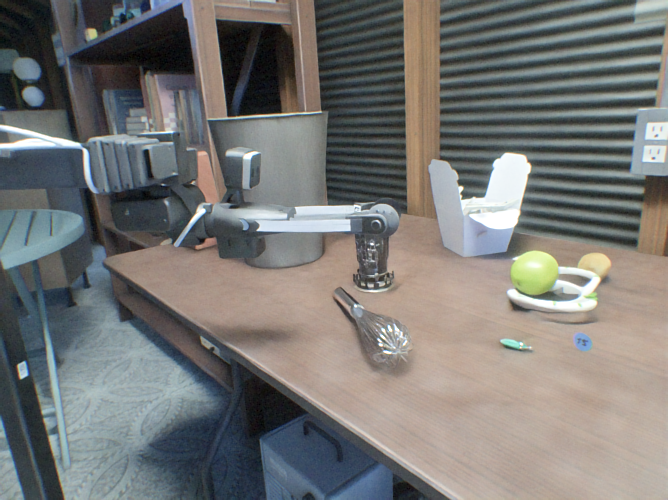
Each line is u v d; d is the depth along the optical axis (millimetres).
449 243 1052
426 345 649
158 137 564
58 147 522
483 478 418
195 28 1295
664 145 873
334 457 1044
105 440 1700
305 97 1551
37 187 547
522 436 466
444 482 416
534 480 412
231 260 1076
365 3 1501
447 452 451
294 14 1493
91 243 4442
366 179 1675
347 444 1081
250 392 1627
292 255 993
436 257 1010
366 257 833
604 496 393
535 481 411
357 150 1679
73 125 4506
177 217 582
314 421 1167
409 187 1410
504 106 1228
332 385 569
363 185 1700
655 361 580
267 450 1102
